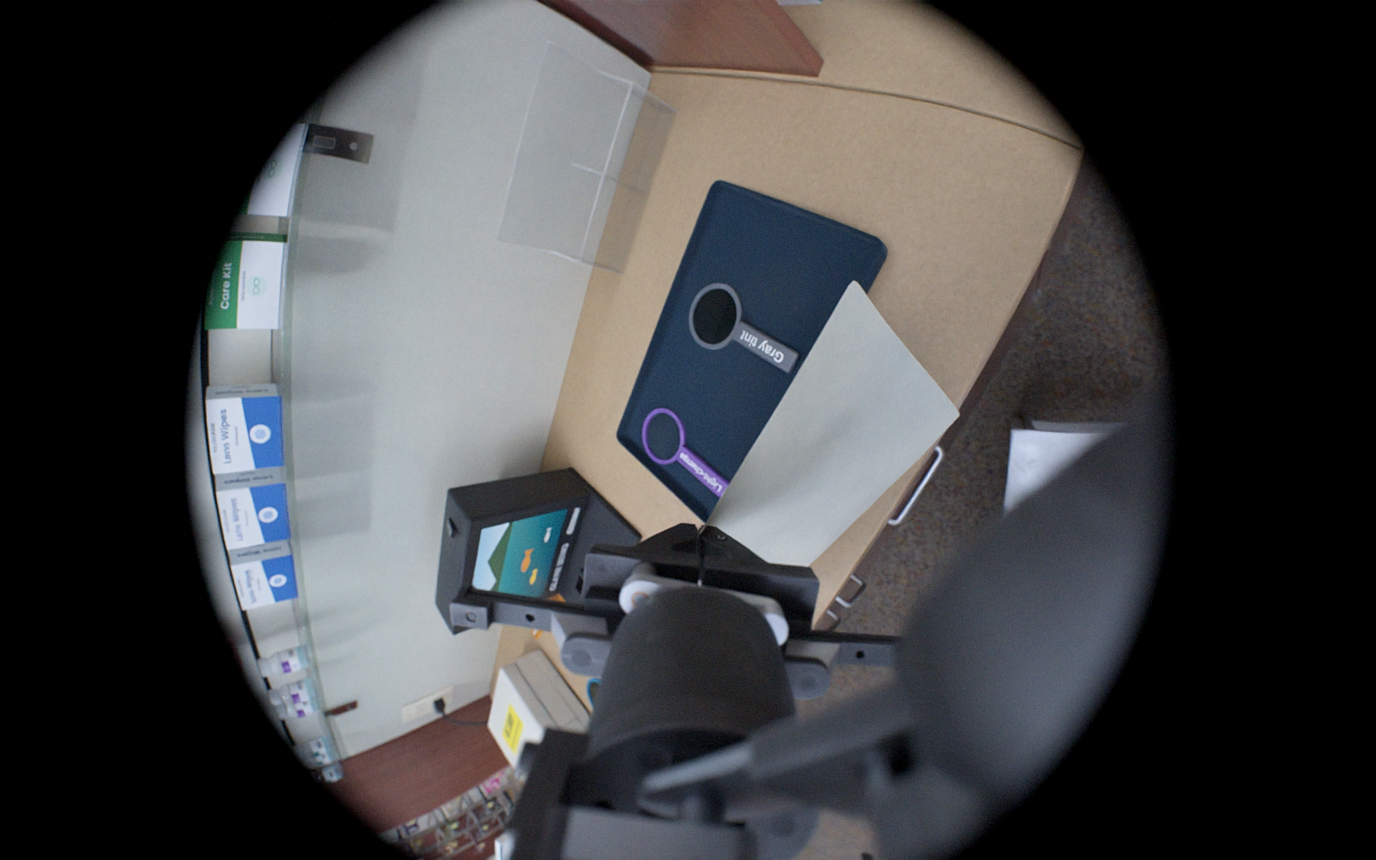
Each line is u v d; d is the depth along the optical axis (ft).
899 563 4.089
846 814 0.195
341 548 1.814
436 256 1.520
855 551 1.359
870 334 0.739
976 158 1.032
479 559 1.810
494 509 1.770
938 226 1.119
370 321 1.467
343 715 2.288
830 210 1.308
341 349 1.439
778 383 1.466
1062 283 3.042
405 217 1.375
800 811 0.275
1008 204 1.001
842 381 0.755
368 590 2.031
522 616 0.496
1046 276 2.682
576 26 1.390
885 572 4.183
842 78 1.225
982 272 1.064
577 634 0.445
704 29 1.217
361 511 1.806
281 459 1.223
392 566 2.072
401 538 2.033
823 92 1.270
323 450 1.560
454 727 3.034
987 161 1.016
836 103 1.249
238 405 1.064
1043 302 3.150
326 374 1.441
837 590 1.412
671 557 0.526
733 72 1.465
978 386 2.474
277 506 1.279
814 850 4.893
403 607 2.255
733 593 0.465
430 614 2.434
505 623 0.499
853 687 4.472
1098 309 2.893
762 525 0.923
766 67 1.339
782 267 1.418
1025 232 0.986
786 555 1.129
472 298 1.705
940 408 0.978
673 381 1.764
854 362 0.749
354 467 1.689
